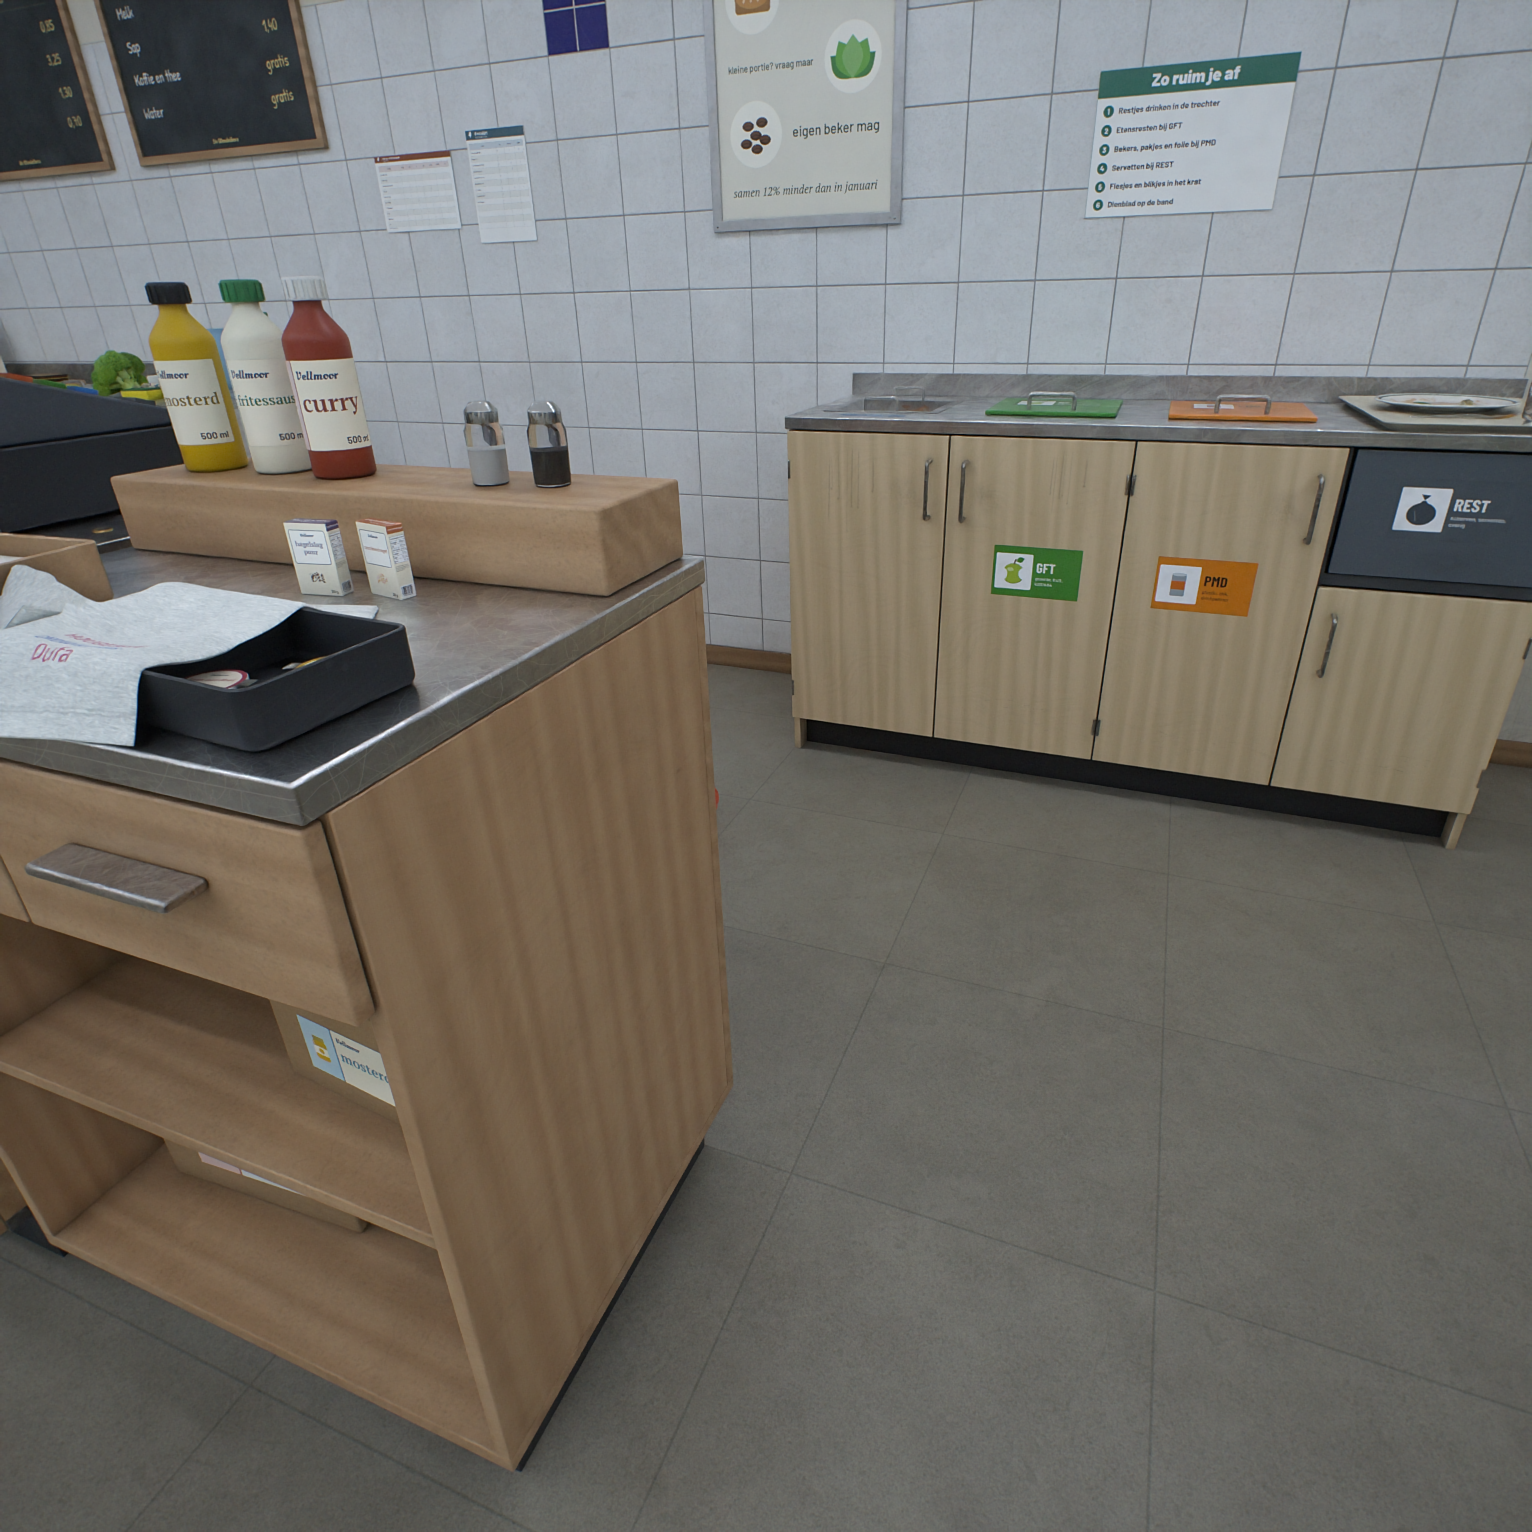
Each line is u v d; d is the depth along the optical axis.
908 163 2.351
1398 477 1.800
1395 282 2.097
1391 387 2.170
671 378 2.828
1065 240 2.297
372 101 2.801
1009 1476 0.993
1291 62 2.000
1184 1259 1.211
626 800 0.923
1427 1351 1.102
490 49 2.609
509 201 2.773
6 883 0.729
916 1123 1.416
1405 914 1.863
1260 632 2.007
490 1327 0.831
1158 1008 1.632
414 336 3.097
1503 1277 1.182
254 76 2.895
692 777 1.061
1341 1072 1.493
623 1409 1.060
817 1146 1.381
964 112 2.260
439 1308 1.039
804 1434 1.033
